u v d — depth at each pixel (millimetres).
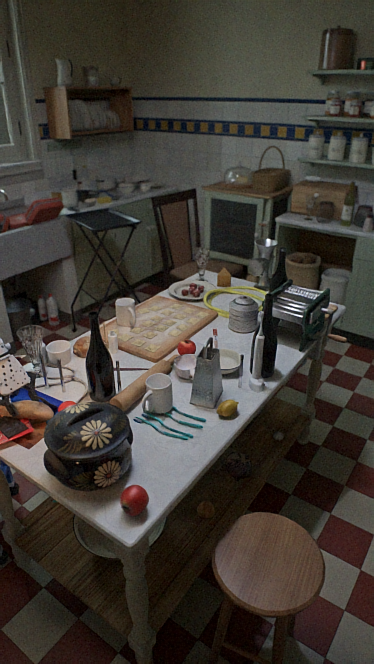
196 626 1551
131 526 990
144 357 1601
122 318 1765
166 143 4117
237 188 3471
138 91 4067
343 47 2781
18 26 3046
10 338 3121
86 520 1022
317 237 3612
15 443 1222
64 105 3309
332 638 1509
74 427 1028
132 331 1744
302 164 3460
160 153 4203
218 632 1317
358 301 3144
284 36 3149
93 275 3612
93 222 2956
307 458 2283
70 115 3391
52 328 3522
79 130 3528
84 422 1041
